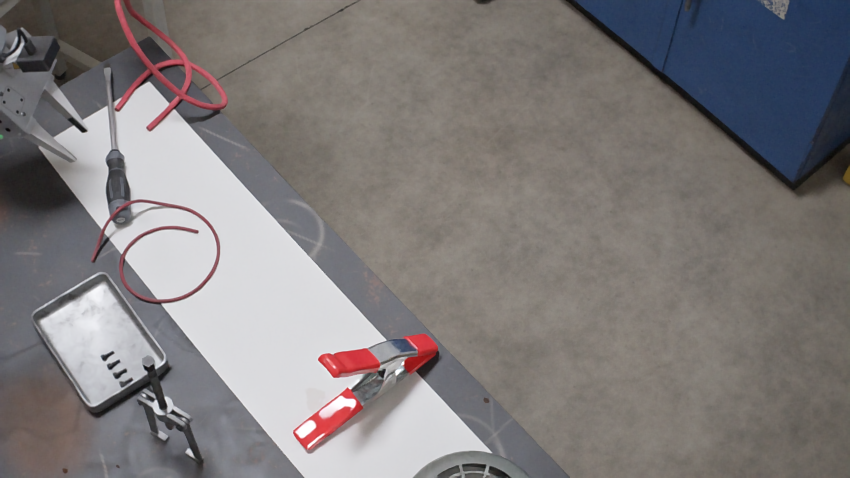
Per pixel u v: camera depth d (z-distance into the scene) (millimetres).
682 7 2683
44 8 2688
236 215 1613
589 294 2608
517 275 2628
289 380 1476
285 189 1642
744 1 2504
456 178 2771
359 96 2900
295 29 3020
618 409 2452
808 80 2476
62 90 1730
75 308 1516
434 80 2939
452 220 2704
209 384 1469
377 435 1440
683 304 2603
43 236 1582
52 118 1699
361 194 2734
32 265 1555
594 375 2495
